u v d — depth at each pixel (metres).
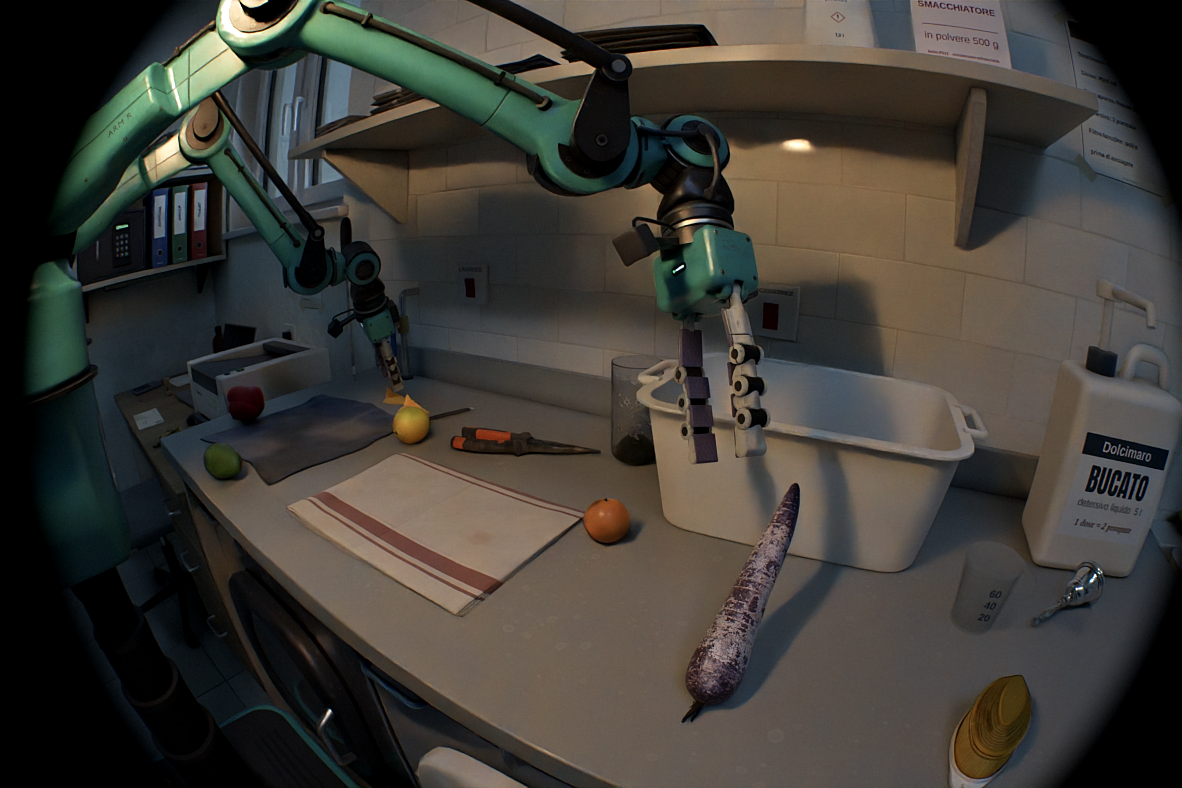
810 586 0.524
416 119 0.789
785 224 0.782
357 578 0.511
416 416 0.846
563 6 0.846
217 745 0.583
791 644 0.441
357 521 0.611
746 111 0.753
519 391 1.101
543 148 0.400
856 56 0.436
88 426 0.375
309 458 0.781
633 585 0.536
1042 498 0.510
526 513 0.660
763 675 0.405
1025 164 0.557
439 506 0.664
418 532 0.601
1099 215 0.506
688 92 0.665
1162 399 0.361
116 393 1.563
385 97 0.837
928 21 0.452
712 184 0.428
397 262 1.227
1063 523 0.459
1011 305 0.630
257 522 0.586
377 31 0.325
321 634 0.687
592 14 0.825
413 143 1.031
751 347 0.406
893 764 0.289
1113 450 0.409
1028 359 0.632
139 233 1.381
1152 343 0.494
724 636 0.383
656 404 0.580
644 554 0.591
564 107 0.393
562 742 0.339
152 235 1.426
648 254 0.392
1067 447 0.454
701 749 0.332
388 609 0.471
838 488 0.522
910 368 0.739
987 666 0.364
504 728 0.348
